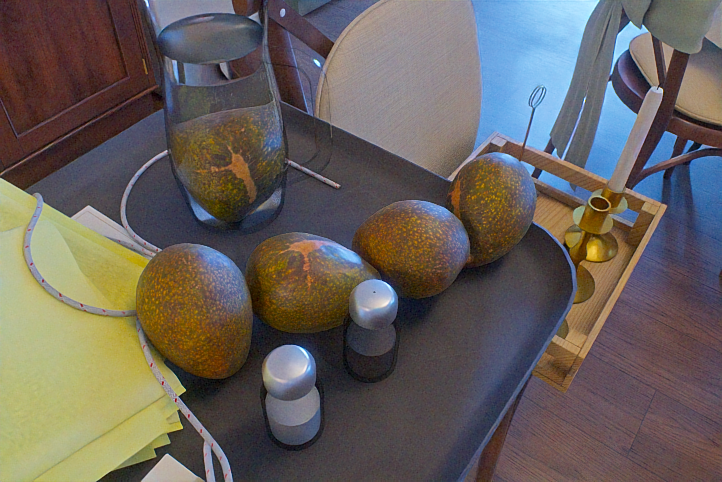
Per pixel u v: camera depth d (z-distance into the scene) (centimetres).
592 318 84.3
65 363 34.2
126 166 57.3
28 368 32.7
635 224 91.7
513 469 116.2
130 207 53.5
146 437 34.8
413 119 86.4
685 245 159.4
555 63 222.8
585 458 118.0
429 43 83.3
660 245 159.2
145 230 51.6
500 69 218.3
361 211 53.9
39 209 40.2
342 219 53.2
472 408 40.9
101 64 166.6
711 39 121.5
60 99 161.0
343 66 71.8
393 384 42.0
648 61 130.1
